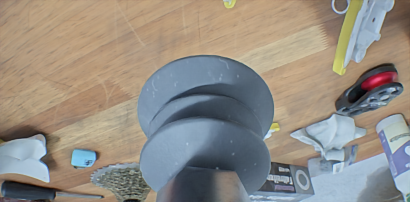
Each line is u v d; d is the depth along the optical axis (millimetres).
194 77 53
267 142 511
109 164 500
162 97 55
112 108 371
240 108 51
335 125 458
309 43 323
